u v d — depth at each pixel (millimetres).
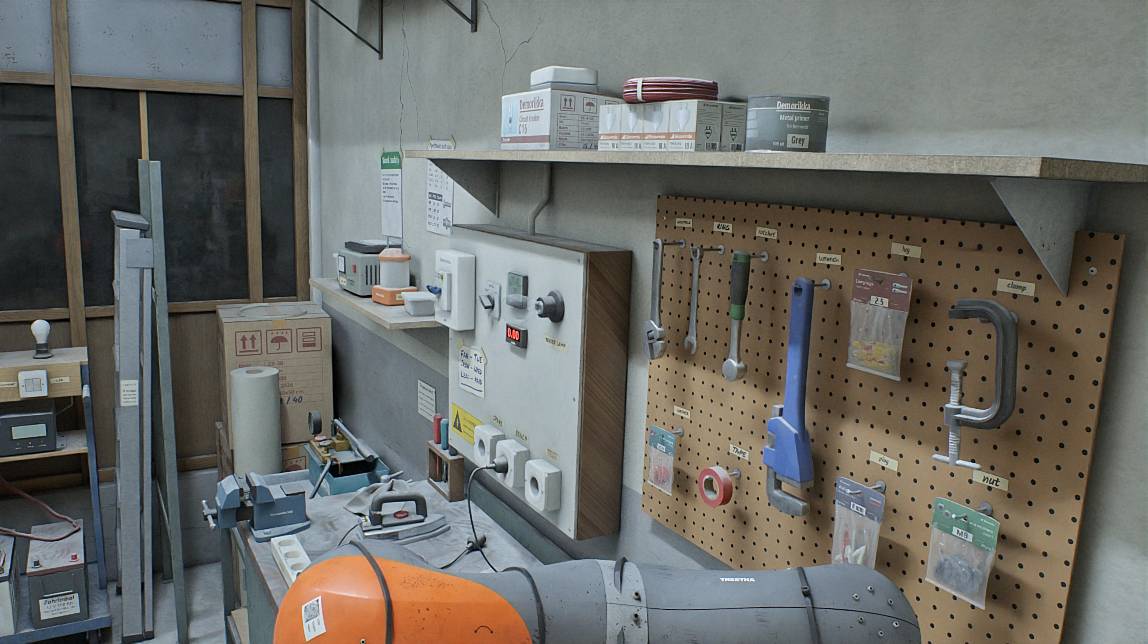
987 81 974
